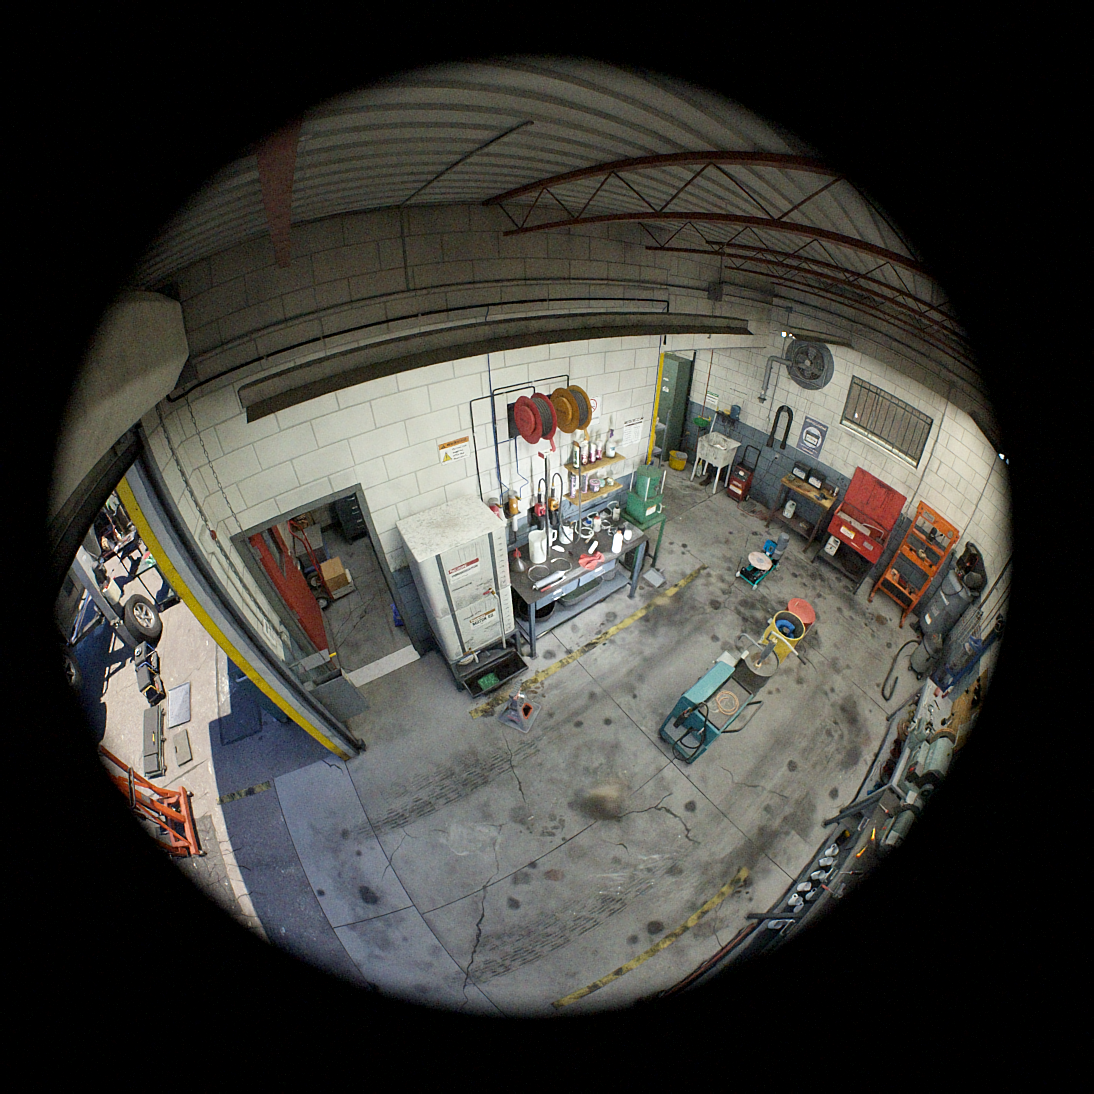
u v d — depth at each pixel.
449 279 2.000
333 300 1.692
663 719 3.094
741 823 2.182
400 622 4.064
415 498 2.770
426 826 2.380
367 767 2.759
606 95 0.426
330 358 0.845
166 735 2.503
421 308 2.021
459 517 2.736
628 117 0.545
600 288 2.612
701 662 3.538
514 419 2.884
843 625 3.632
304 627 2.929
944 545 2.860
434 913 1.760
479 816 2.475
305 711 2.218
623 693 3.348
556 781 2.714
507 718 3.129
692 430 6.461
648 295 2.895
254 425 1.800
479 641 3.205
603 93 0.419
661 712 3.153
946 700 1.732
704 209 1.568
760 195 0.994
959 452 2.322
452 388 2.461
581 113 0.554
